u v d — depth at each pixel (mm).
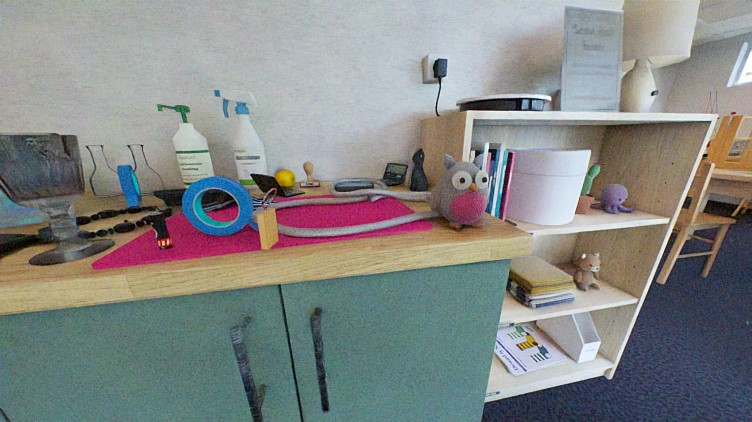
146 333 302
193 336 316
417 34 740
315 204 515
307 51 699
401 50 745
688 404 909
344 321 354
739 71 3200
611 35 700
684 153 743
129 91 650
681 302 1463
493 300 399
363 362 386
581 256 925
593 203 961
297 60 702
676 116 655
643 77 739
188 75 664
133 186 534
